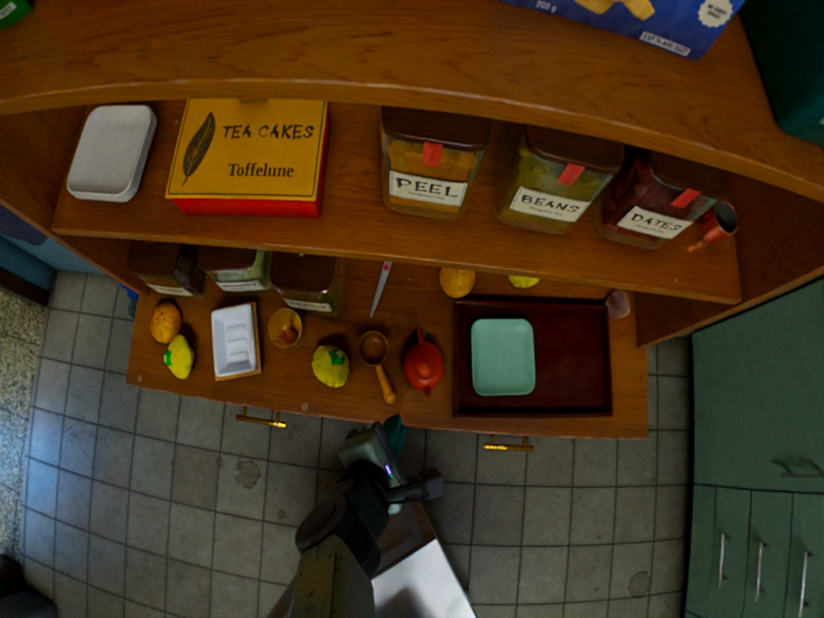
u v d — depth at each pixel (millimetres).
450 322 889
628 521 1558
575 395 858
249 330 828
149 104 599
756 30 294
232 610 1444
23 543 1428
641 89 285
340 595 311
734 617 1107
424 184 490
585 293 912
